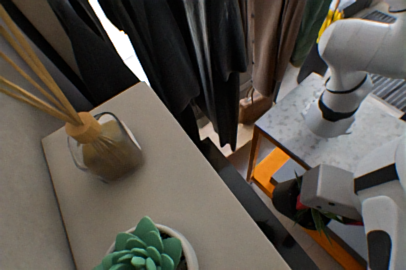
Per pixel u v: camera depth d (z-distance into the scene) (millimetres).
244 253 224
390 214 152
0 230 189
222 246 230
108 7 824
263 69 996
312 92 889
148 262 149
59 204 284
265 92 1097
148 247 165
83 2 936
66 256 243
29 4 780
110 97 501
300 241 1363
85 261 244
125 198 273
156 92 1144
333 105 665
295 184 351
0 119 285
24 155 286
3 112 301
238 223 239
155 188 274
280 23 777
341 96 622
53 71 691
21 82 417
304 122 827
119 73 478
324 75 1807
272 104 1636
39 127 372
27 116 357
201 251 231
